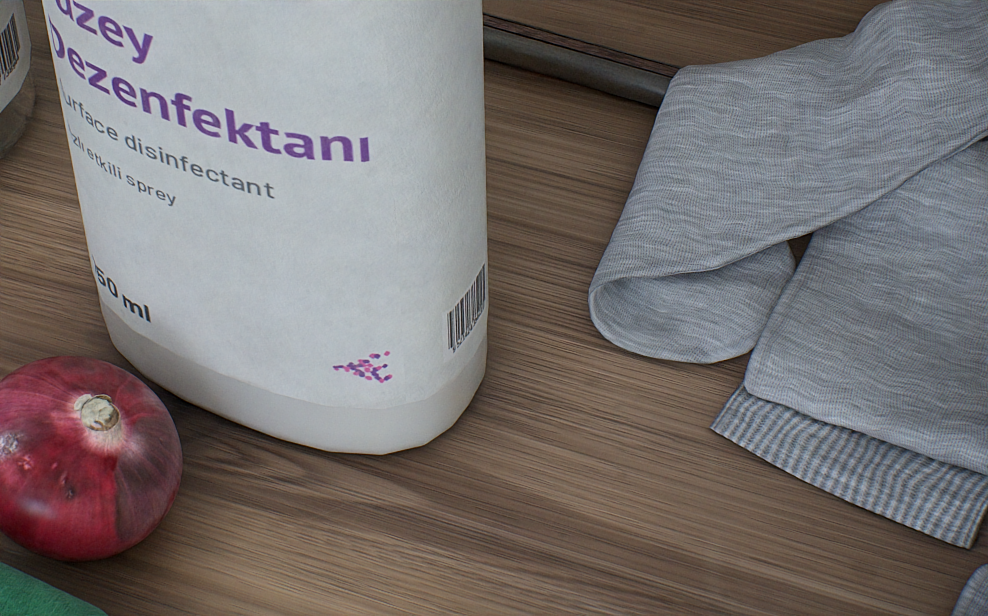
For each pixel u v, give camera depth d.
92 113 0.514
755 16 0.663
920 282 0.583
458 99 0.490
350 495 0.547
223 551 0.537
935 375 0.554
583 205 0.612
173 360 0.556
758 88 0.619
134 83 0.495
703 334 0.572
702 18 0.664
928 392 0.548
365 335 0.521
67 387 0.524
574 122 0.635
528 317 0.585
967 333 0.569
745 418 0.554
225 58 0.475
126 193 0.524
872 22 0.622
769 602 0.519
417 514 0.542
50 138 0.642
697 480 0.545
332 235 0.501
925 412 0.541
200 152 0.498
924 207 0.597
